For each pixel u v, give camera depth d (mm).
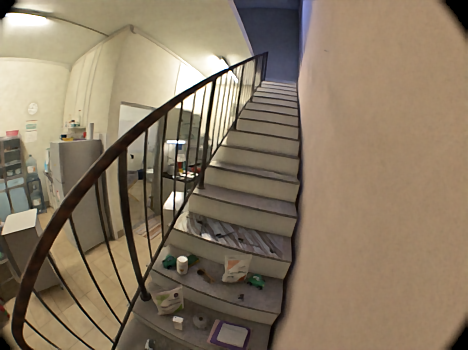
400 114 198
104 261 1565
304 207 1044
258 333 628
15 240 447
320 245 573
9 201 925
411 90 147
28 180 1434
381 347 75
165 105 686
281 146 1696
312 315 381
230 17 1333
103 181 1840
